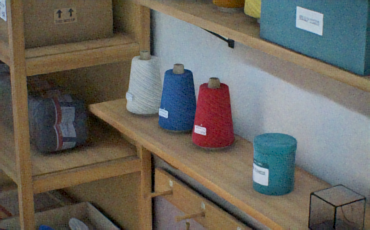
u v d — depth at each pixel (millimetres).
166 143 2171
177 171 2588
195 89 2420
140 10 2513
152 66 2319
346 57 1495
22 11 2329
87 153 2682
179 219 2370
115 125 2334
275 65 2078
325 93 1932
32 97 2683
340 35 1499
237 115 2258
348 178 1910
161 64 2566
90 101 2981
